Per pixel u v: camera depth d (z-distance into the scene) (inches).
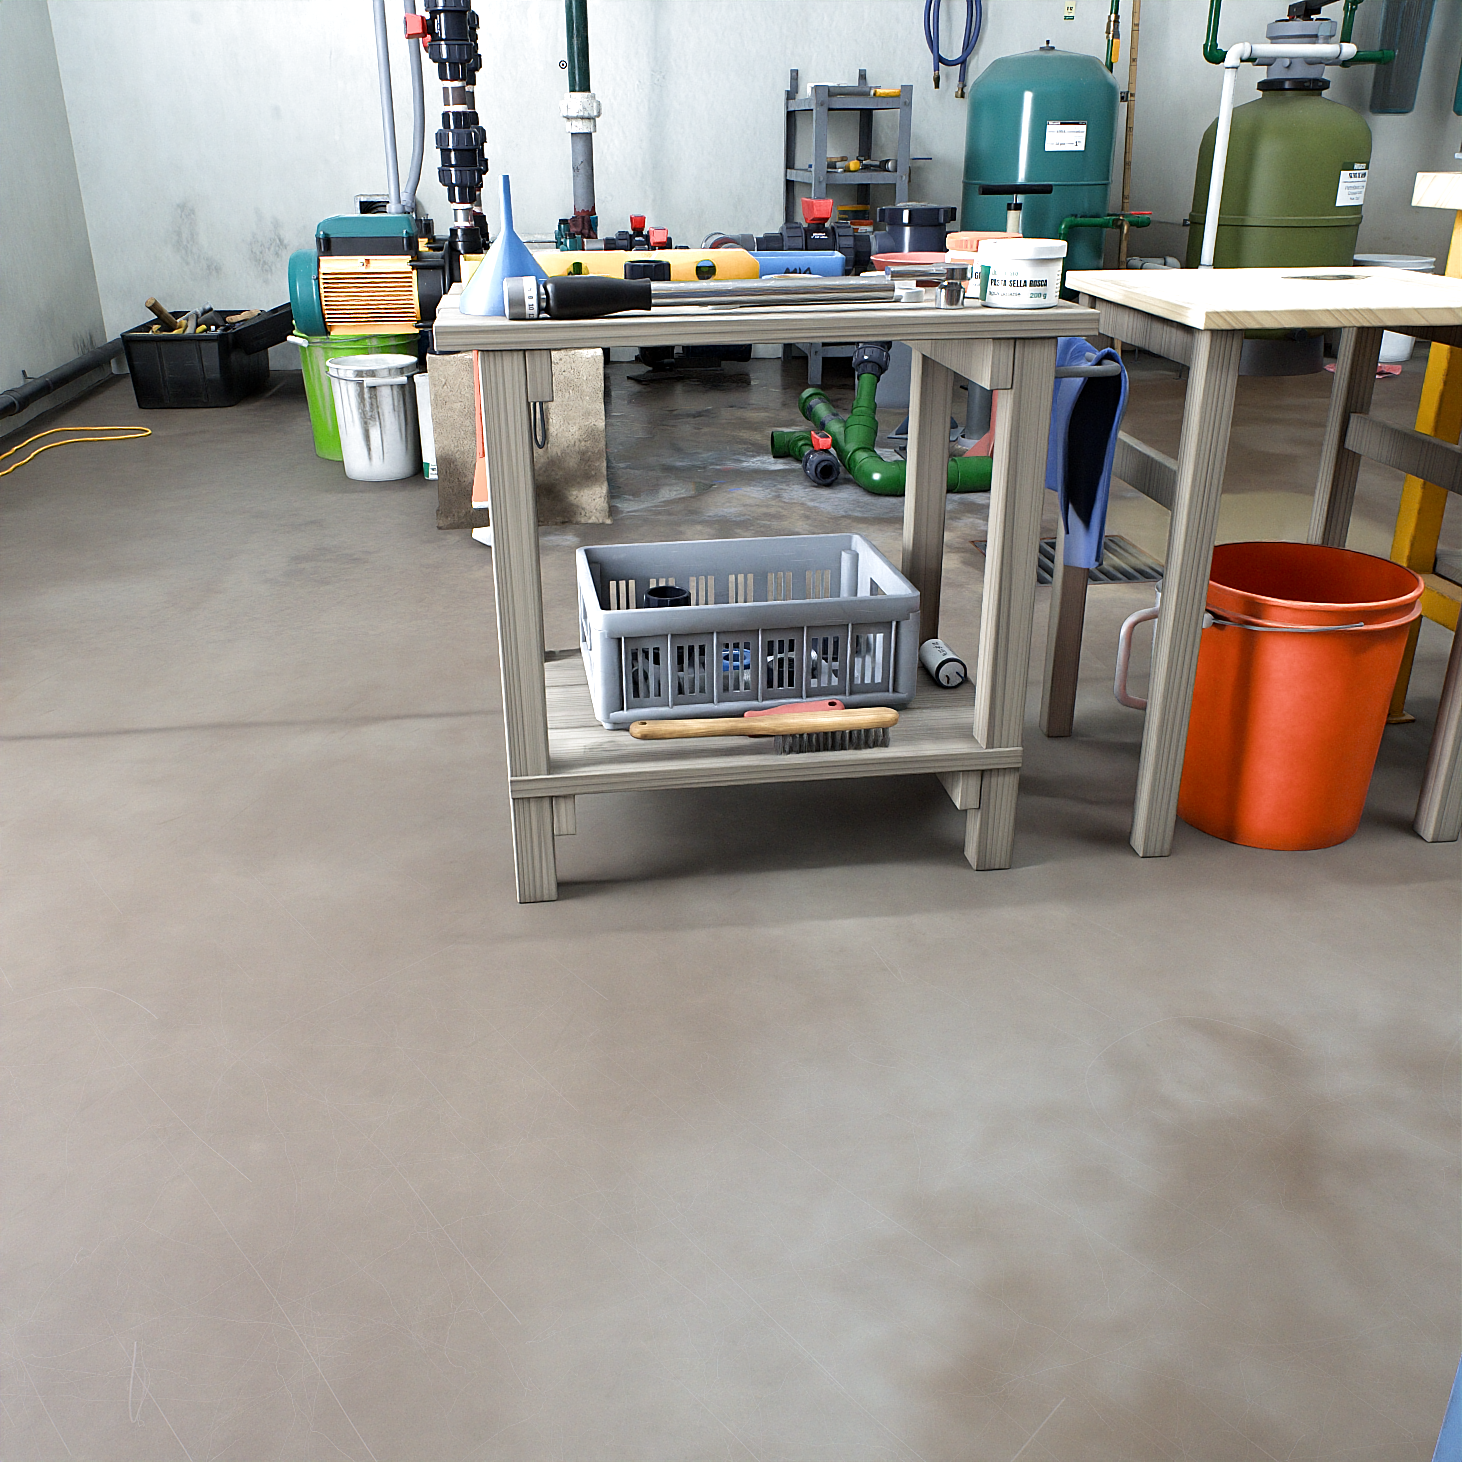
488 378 46.31
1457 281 56.81
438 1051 45.60
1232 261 166.83
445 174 101.29
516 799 52.52
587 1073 44.50
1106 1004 47.92
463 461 104.38
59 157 160.07
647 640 54.80
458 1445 31.90
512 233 47.73
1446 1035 46.22
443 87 99.68
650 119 172.16
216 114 165.65
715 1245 37.60
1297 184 160.93
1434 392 64.78
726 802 62.51
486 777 65.03
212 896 54.95
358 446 119.77
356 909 53.99
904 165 158.27
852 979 49.39
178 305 173.36
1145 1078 44.17
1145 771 56.58
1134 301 54.39
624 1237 37.89
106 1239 37.90
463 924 52.93
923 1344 34.51
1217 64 163.53
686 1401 32.98
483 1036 46.35
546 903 54.35
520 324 45.64
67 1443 32.00
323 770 65.82
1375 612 53.59
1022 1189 39.55
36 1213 38.83
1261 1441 31.93
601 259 52.15
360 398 117.76
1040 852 58.06
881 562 60.23
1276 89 163.51
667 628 54.45
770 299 47.37
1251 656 55.33
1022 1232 38.01
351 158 169.43
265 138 167.34
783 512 110.35
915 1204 39.01
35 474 123.63
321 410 126.82
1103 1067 44.70
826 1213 38.70
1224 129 154.53
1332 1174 40.08
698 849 58.41
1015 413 49.19
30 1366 34.01
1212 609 55.82
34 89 153.16
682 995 48.51
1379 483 118.62
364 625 85.27
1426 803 58.67
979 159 163.29
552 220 175.25
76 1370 33.89
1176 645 53.85
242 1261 37.14
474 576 94.65
